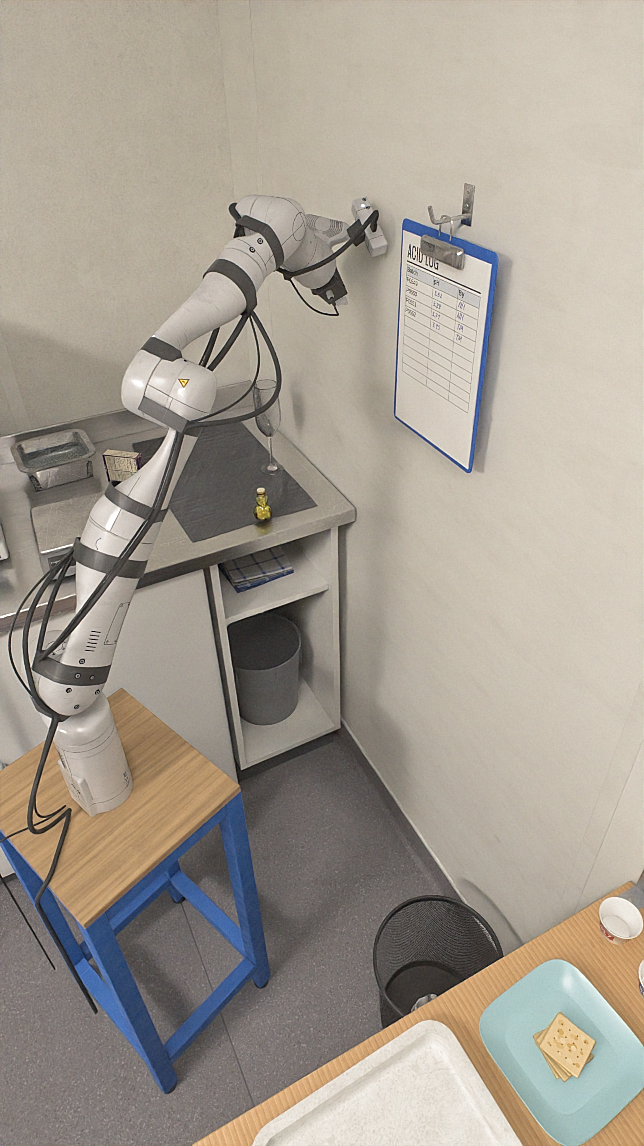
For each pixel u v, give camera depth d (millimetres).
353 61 1105
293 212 1009
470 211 965
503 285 955
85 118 1472
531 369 955
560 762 1173
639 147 717
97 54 1423
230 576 1760
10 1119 1474
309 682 2176
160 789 1197
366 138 1136
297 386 1692
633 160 727
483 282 936
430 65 954
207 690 1726
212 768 1227
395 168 1091
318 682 2091
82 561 945
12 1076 1533
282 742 2033
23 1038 1588
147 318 1751
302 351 1605
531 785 1278
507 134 869
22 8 1335
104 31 1409
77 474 1690
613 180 755
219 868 1889
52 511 1540
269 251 1003
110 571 875
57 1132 1455
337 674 1947
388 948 1562
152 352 908
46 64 1396
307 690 2184
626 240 763
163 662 1611
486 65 866
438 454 1225
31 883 1360
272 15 1283
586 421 894
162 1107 1484
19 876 1337
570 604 1029
